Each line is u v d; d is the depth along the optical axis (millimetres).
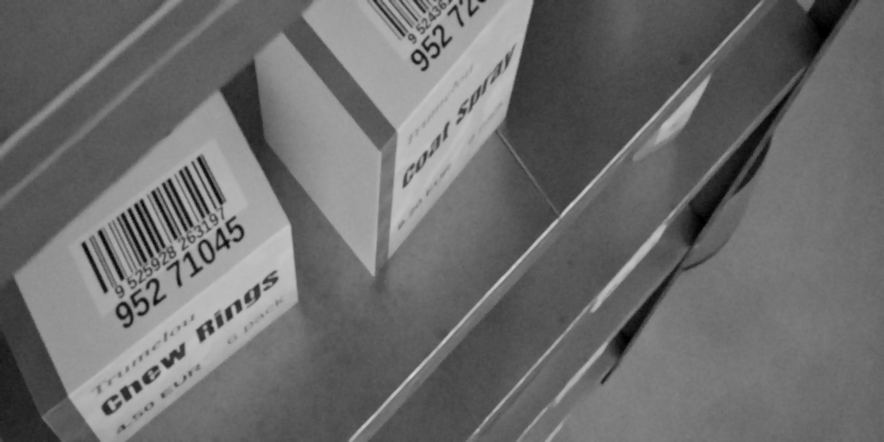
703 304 2106
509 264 617
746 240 2150
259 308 568
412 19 507
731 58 1128
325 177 574
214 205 517
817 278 2140
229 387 585
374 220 550
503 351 1022
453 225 621
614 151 642
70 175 208
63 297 499
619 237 1063
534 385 1452
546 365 1461
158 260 507
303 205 617
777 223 2166
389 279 609
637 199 1076
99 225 510
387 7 508
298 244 611
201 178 520
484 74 551
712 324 2096
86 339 495
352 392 590
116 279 503
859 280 2146
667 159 1090
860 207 2190
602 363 1931
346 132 508
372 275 609
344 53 500
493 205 626
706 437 2034
